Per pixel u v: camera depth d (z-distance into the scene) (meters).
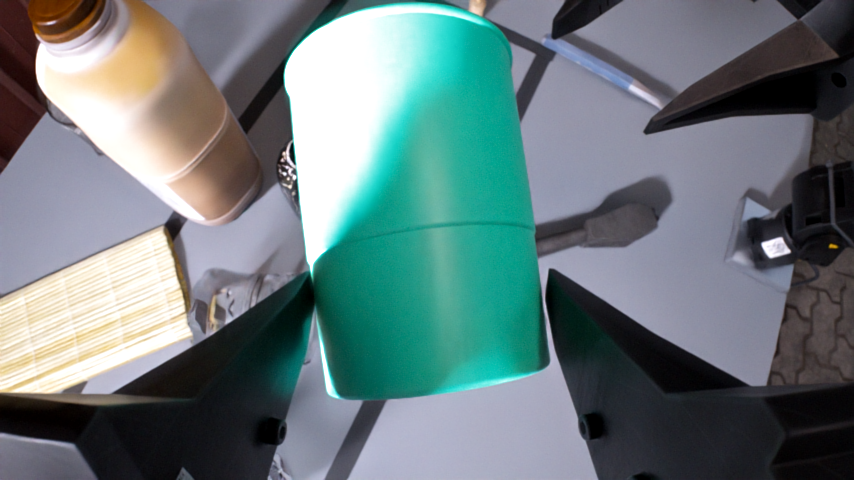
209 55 0.520
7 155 0.832
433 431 0.424
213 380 0.076
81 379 0.400
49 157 0.467
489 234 0.112
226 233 0.461
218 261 0.452
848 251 1.373
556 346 0.117
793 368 1.239
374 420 0.422
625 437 0.085
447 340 0.104
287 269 0.456
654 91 0.537
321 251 0.118
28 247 0.436
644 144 0.533
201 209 0.399
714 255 0.500
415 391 0.102
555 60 0.557
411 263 0.106
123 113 0.258
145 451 0.058
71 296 0.420
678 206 0.514
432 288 0.105
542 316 0.123
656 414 0.074
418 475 0.411
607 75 0.542
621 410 0.086
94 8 0.231
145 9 0.267
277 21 0.541
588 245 0.483
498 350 0.107
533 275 0.122
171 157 0.315
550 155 0.517
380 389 0.105
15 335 0.401
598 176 0.515
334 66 0.118
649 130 0.137
